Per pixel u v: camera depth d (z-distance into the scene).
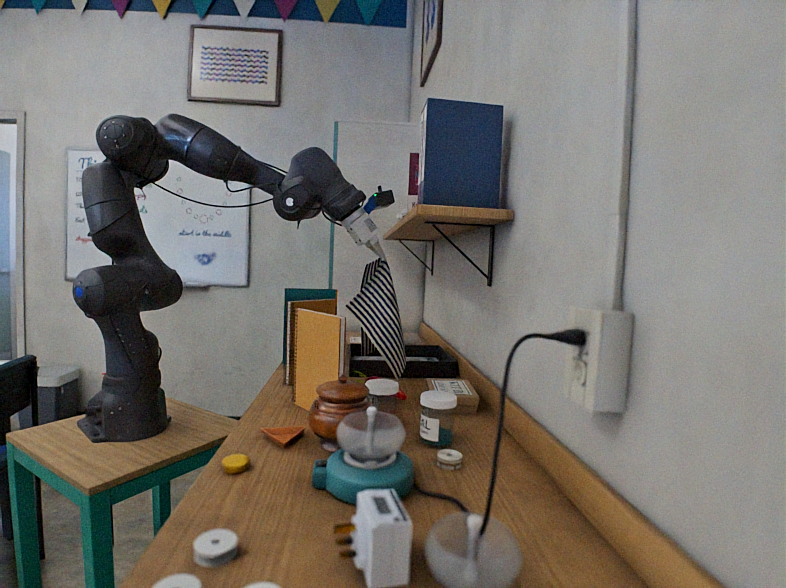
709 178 0.396
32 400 1.506
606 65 0.573
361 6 2.809
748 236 0.352
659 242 0.464
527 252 0.834
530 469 0.697
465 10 1.399
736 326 0.361
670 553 0.401
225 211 2.844
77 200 2.757
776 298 0.325
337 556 0.469
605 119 0.575
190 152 0.968
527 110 0.853
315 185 0.992
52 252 2.777
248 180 1.089
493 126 0.927
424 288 2.054
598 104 0.593
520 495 0.615
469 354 1.223
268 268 2.907
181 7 2.737
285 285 2.925
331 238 1.994
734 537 0.349
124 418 0.928
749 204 0.351
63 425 0.986
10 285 3.918
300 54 2.824
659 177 0.466
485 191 0.935
